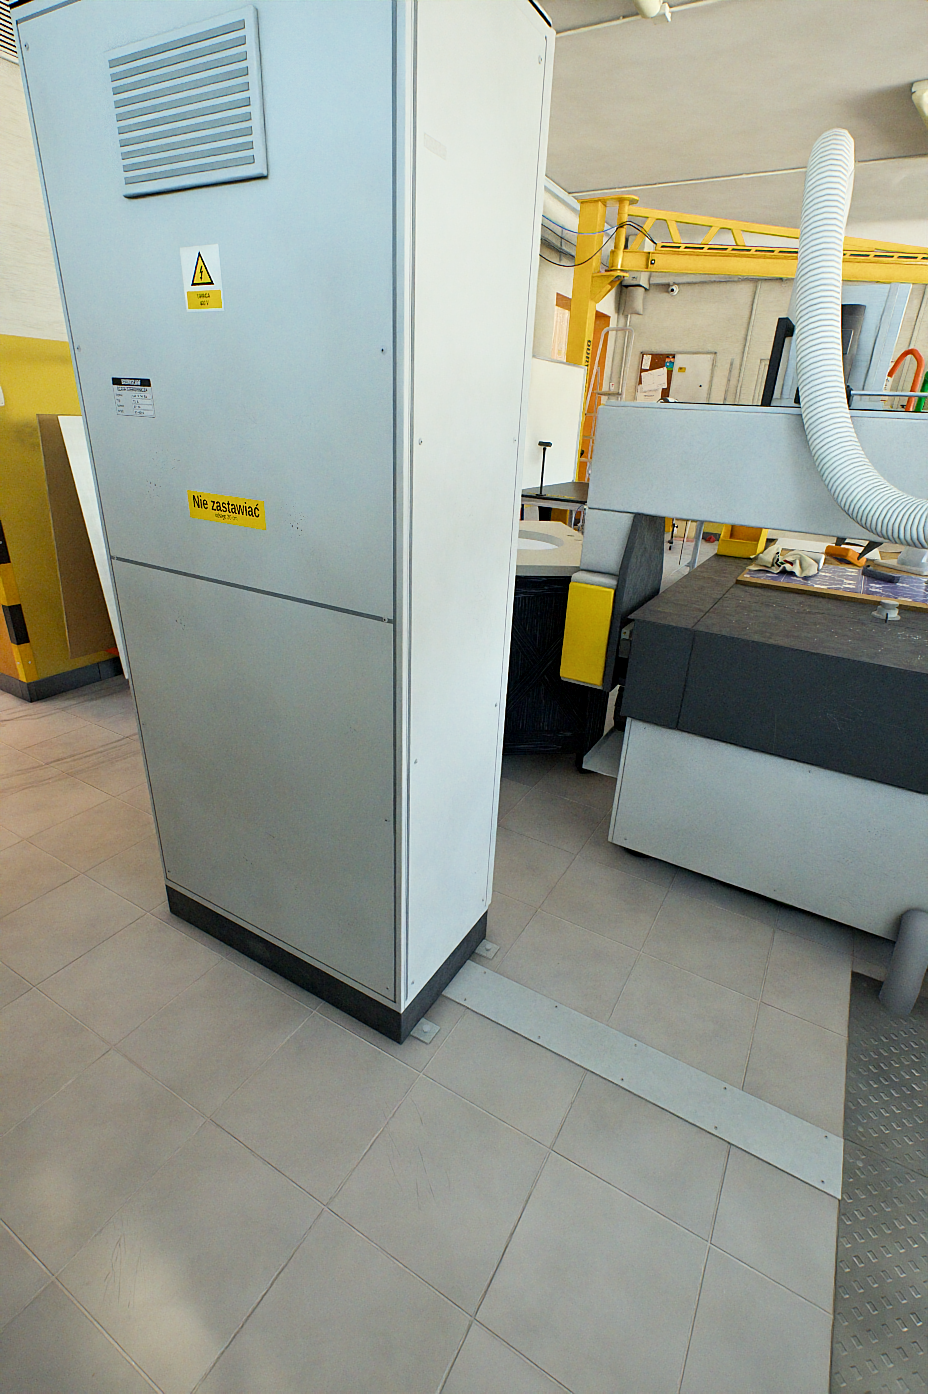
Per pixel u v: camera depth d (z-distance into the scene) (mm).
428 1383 972
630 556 1757
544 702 2536
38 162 1149
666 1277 1107
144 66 964
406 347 923
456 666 1275
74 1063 1407
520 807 2414
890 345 1614
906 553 2497
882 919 1697
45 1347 988
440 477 1071
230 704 1382
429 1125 1323
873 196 5737
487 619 1343
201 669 1392
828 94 4047
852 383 1676
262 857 1510
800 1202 1225
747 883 1853
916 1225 1196
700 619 1774
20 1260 1085
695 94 4134
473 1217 1175
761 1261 1135
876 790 1601
